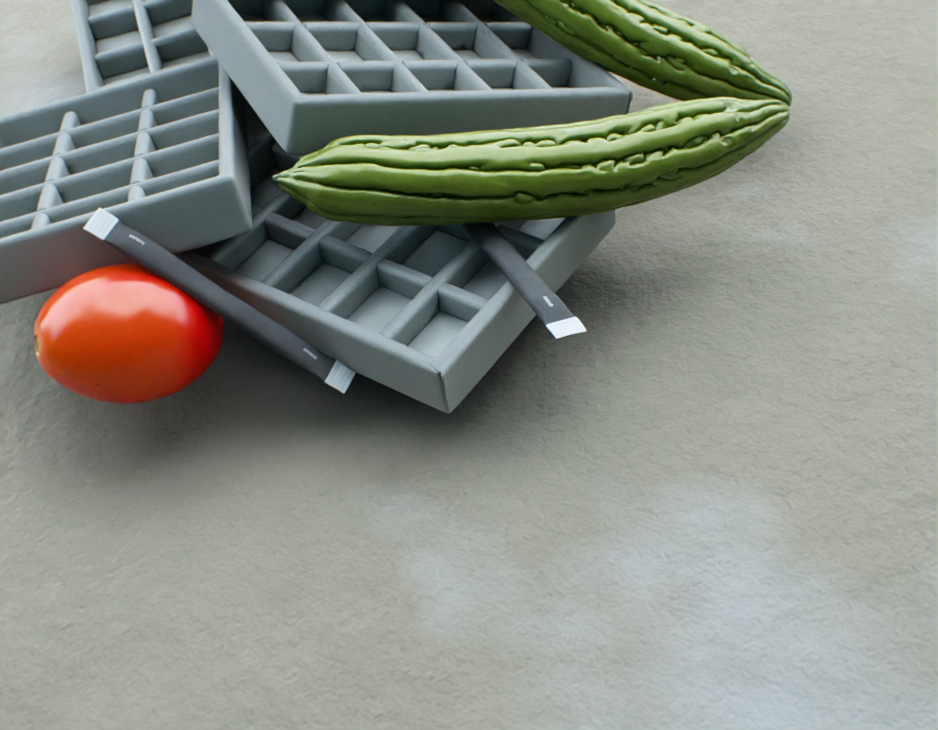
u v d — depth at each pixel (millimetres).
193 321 482
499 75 578
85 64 633
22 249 483
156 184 511
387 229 547
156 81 611
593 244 531
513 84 583
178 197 484
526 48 624
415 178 486
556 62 590
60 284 493
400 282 513
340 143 496
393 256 524
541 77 590
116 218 483
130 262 493
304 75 532
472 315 498
